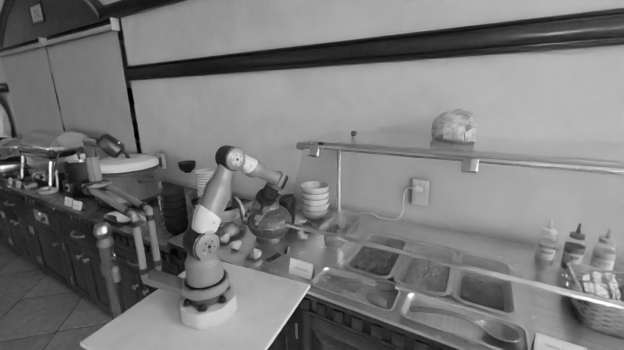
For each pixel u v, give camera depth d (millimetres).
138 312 809
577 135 1050
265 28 1603
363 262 1099
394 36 1264
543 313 822
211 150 2036
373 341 887
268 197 1049
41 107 3248
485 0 1097
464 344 725
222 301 773
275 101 1675
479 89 1168
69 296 2254
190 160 1968
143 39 2141
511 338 727
